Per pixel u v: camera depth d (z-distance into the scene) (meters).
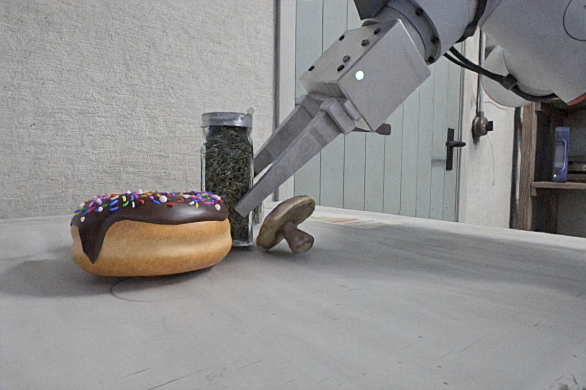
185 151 0.755
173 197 0.220
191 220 0.216
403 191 1.240
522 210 1.743
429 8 0.298
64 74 0.613
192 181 0.769
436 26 0.302
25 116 0.583
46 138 0.603
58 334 0.154
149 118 0.705
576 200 1.950
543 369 0.132
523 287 0.223
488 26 0.332
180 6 0.728
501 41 0.333
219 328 0.162
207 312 0.179
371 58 0.286
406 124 1.227
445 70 1.359
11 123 0.573
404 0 0.308
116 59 0.662
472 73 1.486
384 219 0.513
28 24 0.578
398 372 0.128
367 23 0.328
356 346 0.147
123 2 0.662
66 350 0.141
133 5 0.673
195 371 0.127
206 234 0.223
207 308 0.184
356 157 1.082
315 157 0.980
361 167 1.098
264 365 0.132
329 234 0.393
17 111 0.577
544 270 0.261
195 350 0.142
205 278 0.234
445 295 0.207
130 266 0.207
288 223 0.296
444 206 1.414
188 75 0.748
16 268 0.252
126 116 0.679
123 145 0.679
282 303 0.192
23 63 0.578
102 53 0.647
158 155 0.721
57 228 0.414
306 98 0.354
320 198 1.001
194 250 0.220
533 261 0.286
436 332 0.160
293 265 0.267
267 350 0.143
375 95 0.296
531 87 0.367
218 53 0.786
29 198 0.593
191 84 0.753
